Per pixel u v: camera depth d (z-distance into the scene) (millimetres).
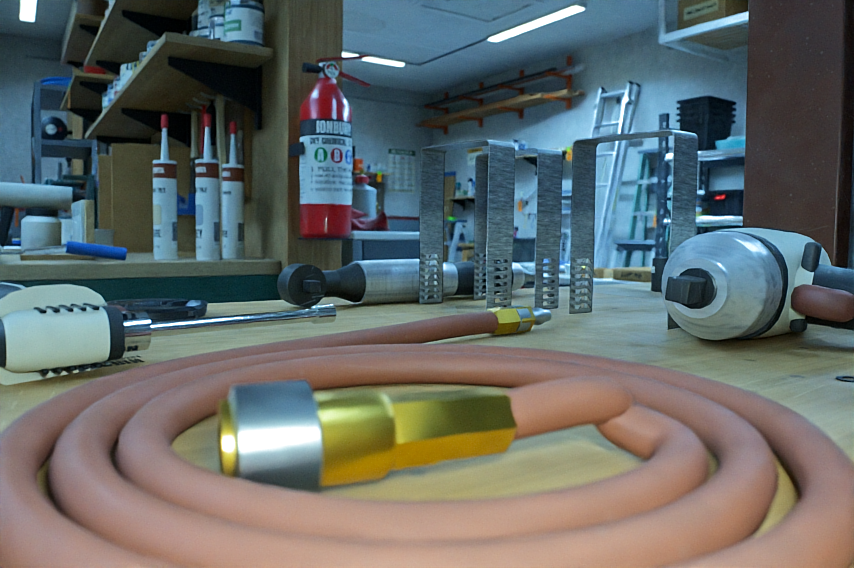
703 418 178
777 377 277
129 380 212
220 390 207
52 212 1773
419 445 145
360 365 250
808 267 352
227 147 1647
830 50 483
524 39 6328
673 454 140
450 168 8595
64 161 6475
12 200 1720
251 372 224
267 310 499
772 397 242
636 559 100
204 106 1690
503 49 6690
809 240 395
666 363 308
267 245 1486
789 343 369
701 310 337
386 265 549
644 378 216
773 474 135
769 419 176
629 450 166
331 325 423
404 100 8642
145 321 273
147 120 1995
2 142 6156
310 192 1305
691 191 420
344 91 8151
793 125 510
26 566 94
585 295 502
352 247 1829
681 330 418
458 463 170
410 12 5594
